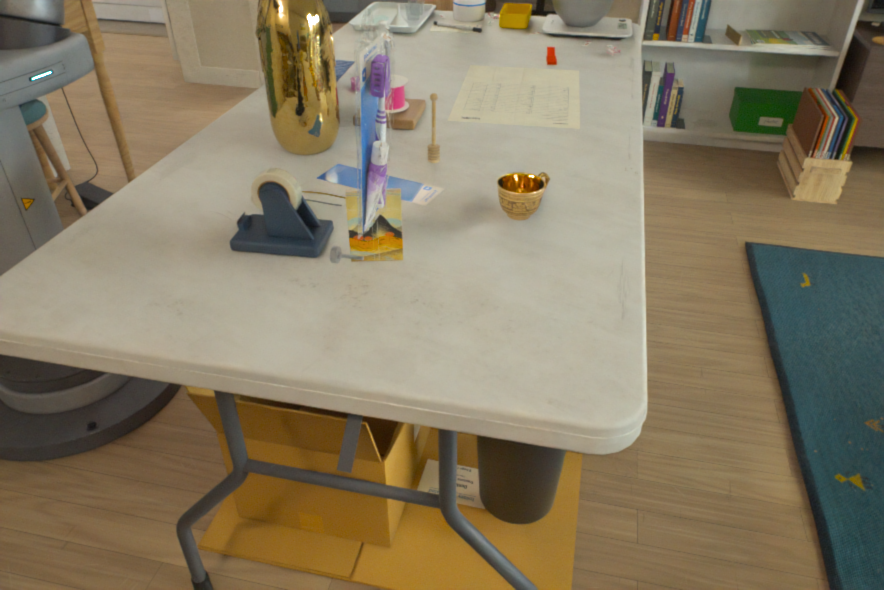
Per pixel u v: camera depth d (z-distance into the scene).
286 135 1.080
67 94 3.504
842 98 2.573
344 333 0.738
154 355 0.711
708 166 2.837
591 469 1.528
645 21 2.740
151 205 0.973
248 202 0.982
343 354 0.709
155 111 3.318
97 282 0.815
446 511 0.973
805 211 2.521
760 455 1.564
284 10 0.980
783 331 1.919
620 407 0.648
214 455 1.555
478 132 1.201
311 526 1.367
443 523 1.395
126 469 1.522
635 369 0.692
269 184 0.832
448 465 0.919
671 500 1.460
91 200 2.466
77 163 2.827
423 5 1.910
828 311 2.003
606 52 1.602
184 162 1.092
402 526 1.389
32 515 1.422
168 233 0.909
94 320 0.754
